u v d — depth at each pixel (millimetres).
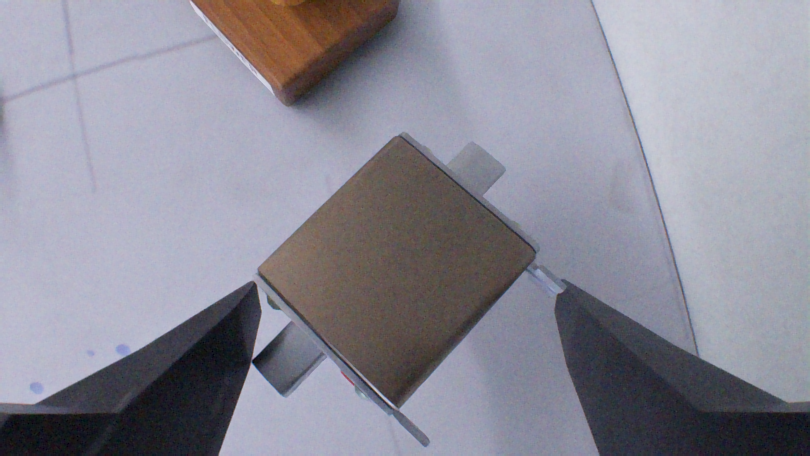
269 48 195
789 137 158
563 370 229
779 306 181
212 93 221
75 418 61
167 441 83
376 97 229
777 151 165
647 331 95
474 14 237
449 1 236
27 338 204
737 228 196
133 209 214
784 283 176
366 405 218
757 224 184
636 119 245
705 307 229
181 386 88
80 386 77
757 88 166
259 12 195
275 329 217
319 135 225
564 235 234
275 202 221
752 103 170
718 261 212
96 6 218
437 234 111
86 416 63
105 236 212
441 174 115
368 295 107
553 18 241
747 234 191
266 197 220
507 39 238
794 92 151
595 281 234
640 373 86
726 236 203
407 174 115
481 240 110
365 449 217
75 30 216
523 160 234
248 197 220
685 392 75
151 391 79
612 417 96
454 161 131
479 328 226
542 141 236
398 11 233
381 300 107
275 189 221
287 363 115
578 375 111
